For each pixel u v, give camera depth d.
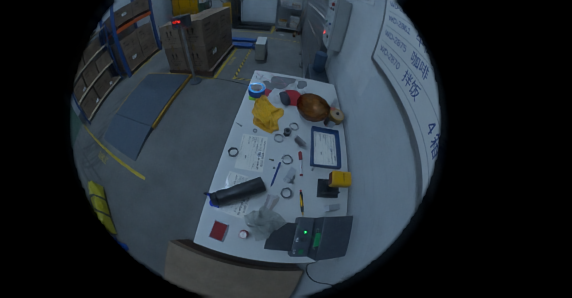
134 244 0.738
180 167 1.499
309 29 2.446
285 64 2.807
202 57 2.240
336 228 0.398
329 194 0.615
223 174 0.701
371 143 0.546
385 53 0.426
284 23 3.944
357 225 0.422
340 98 1.024
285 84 1.131
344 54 0.971
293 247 0.432
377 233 0.263
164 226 1.045
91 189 0.759
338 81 1.094
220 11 2.129
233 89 2.300
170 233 1.007
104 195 0.998
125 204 1.077
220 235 0.500
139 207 1.113
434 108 0.149
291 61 2.898
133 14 1.941
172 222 1.095
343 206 0.576
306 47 2.639
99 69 1.834
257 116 0.892
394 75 0.381
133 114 1.897
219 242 0.486
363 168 0.563
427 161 0.158
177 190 1.329
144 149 1.599
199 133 1.790
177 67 2.491
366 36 0.600
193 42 2.025
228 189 0.598
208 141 1.724
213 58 2.456
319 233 0.398
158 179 1.378
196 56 2.238
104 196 0.981
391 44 0.362
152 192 1.268
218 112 2.005
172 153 1.600
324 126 0.890
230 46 3.063
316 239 0.383
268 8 4.103
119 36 2.432
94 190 0.817
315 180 0.679
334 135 0.841
